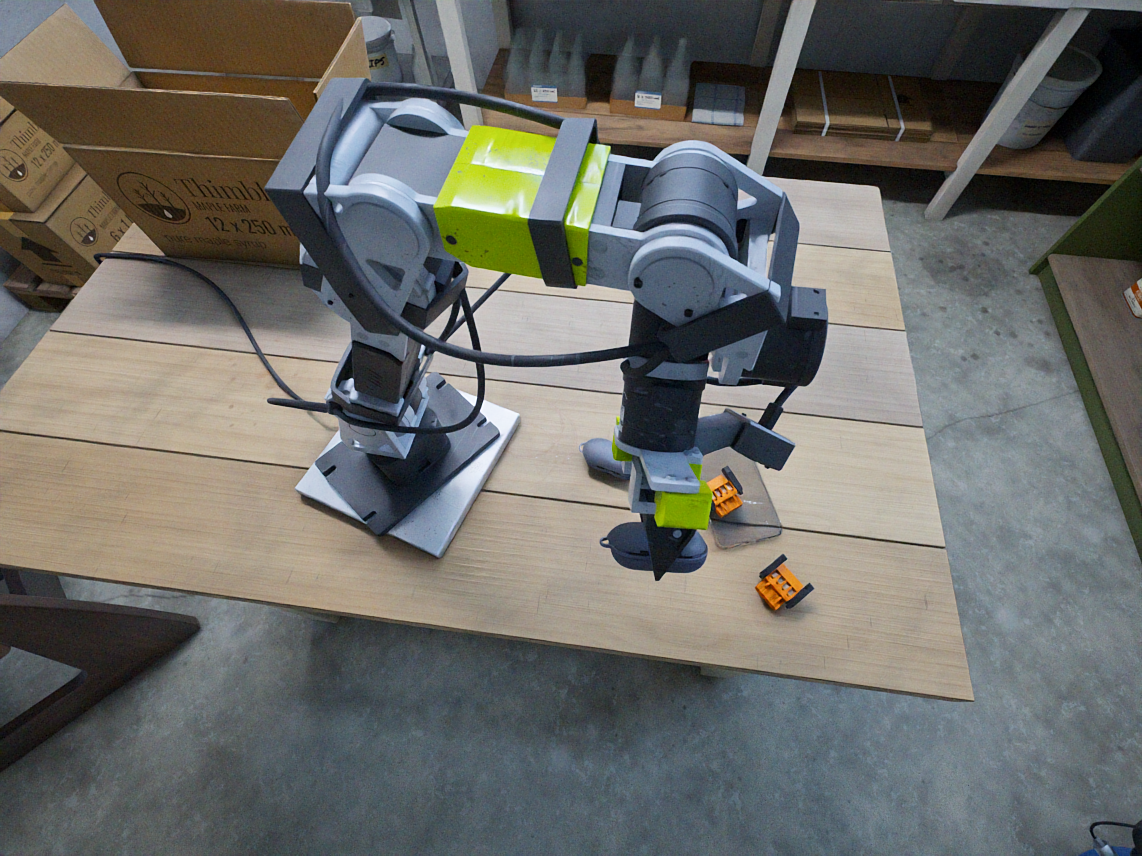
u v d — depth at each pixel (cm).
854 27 212.3
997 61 216.2
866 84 208.4
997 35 208.5
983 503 153.7
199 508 60.6
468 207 24.8
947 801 119.7
